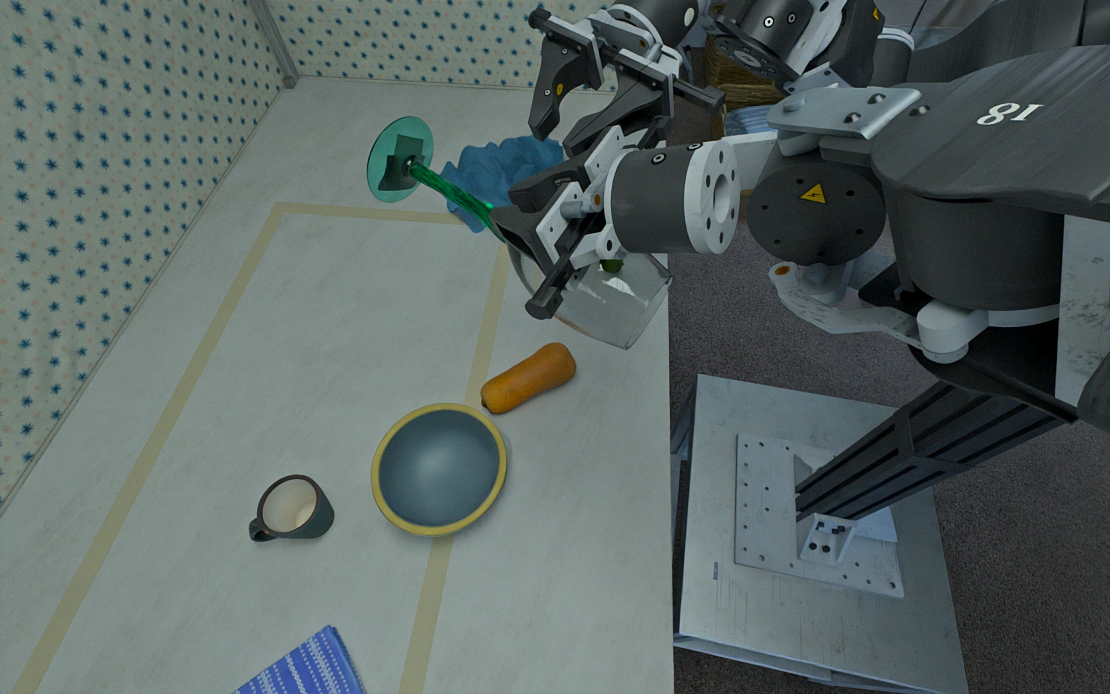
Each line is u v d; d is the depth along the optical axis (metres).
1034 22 0.374
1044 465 1.355
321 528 0.567
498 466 0.563
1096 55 0.138
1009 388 0.173
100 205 0.692
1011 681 1.103
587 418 0.665
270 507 0.551
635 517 0.598
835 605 0.762
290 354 0.719
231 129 0.922
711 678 1.109
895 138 0.159
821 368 1.516
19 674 0.519
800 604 0.763
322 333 0.738
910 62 0.462
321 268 0.803
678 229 0.251
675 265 1.731
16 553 0.581
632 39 0.360
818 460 0.863
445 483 0.609
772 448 0.883
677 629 0.756
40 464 0.636
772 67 0.424
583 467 0.630
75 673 0.519
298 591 0.558
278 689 0.500
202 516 0.602
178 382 0.697
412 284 0.785
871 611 0.758
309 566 0.572
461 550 0.580
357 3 0.943
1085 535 1.261
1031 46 0.372
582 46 0.366
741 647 0.736
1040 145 0.127
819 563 0.781
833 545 0.787
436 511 0.585
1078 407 0.123
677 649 1.138
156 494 0.616
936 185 0.136
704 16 0.398
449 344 0.727
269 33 0.992
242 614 0.547
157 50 0.760
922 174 0.142
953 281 0.158
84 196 0.670
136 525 0.596
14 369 0.605
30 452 0.630
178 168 0.814
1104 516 1.285
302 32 0.999
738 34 0.406
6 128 0.577
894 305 0.213
